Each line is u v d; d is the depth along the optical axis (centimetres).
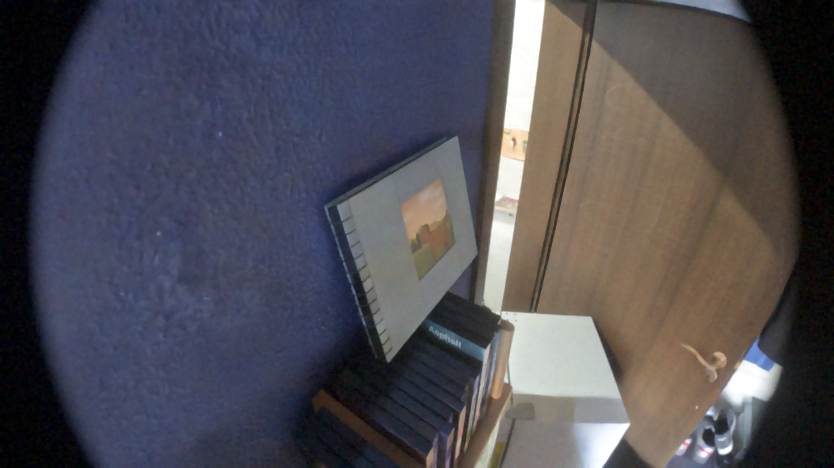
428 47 40.4
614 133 118.4
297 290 33.2
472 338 42.0
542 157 145.3
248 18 21.9
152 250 20.8
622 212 123.6
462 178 50.1
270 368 32.8
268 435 35.0
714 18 79.6
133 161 18.5
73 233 16.5
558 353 131.0
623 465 148.9
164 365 23.3
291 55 25.7
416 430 34.8
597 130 124.1
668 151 103.2
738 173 86.1
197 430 27.1
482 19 49.7
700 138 93.5
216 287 25.7
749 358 124.4
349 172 34.9
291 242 31.0
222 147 23.2
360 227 34.1
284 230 29.9
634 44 103.1
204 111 21.4
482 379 44.1
